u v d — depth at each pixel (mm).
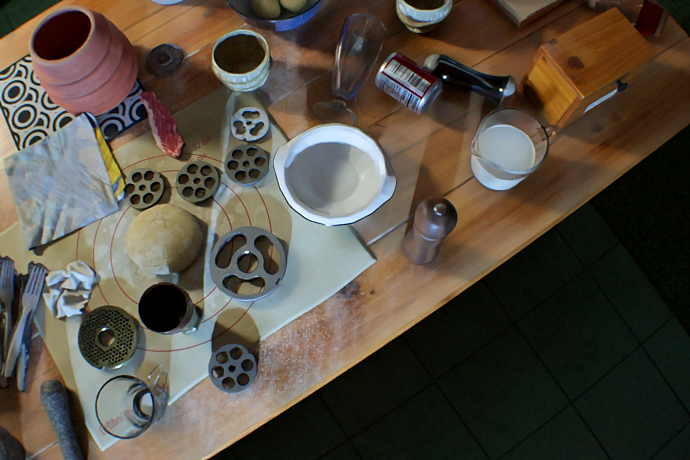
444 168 857
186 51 919
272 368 768
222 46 850
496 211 837
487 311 1689
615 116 888
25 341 762
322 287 801
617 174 857
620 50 780
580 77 765
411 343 1661
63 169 846
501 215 835
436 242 705
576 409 1601
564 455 1560
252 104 887
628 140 875
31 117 879
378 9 944
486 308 1692
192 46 922
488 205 840
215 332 781
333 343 779
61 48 859
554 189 848
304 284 802
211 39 926
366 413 1600
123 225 827
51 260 810
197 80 902
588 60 774
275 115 882
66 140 861
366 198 810
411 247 774
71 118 878
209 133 872
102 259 810
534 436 1578
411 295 799
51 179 842
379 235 825
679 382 1619
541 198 844
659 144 875
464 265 813
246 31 842
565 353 1650
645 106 895
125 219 830
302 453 1565
